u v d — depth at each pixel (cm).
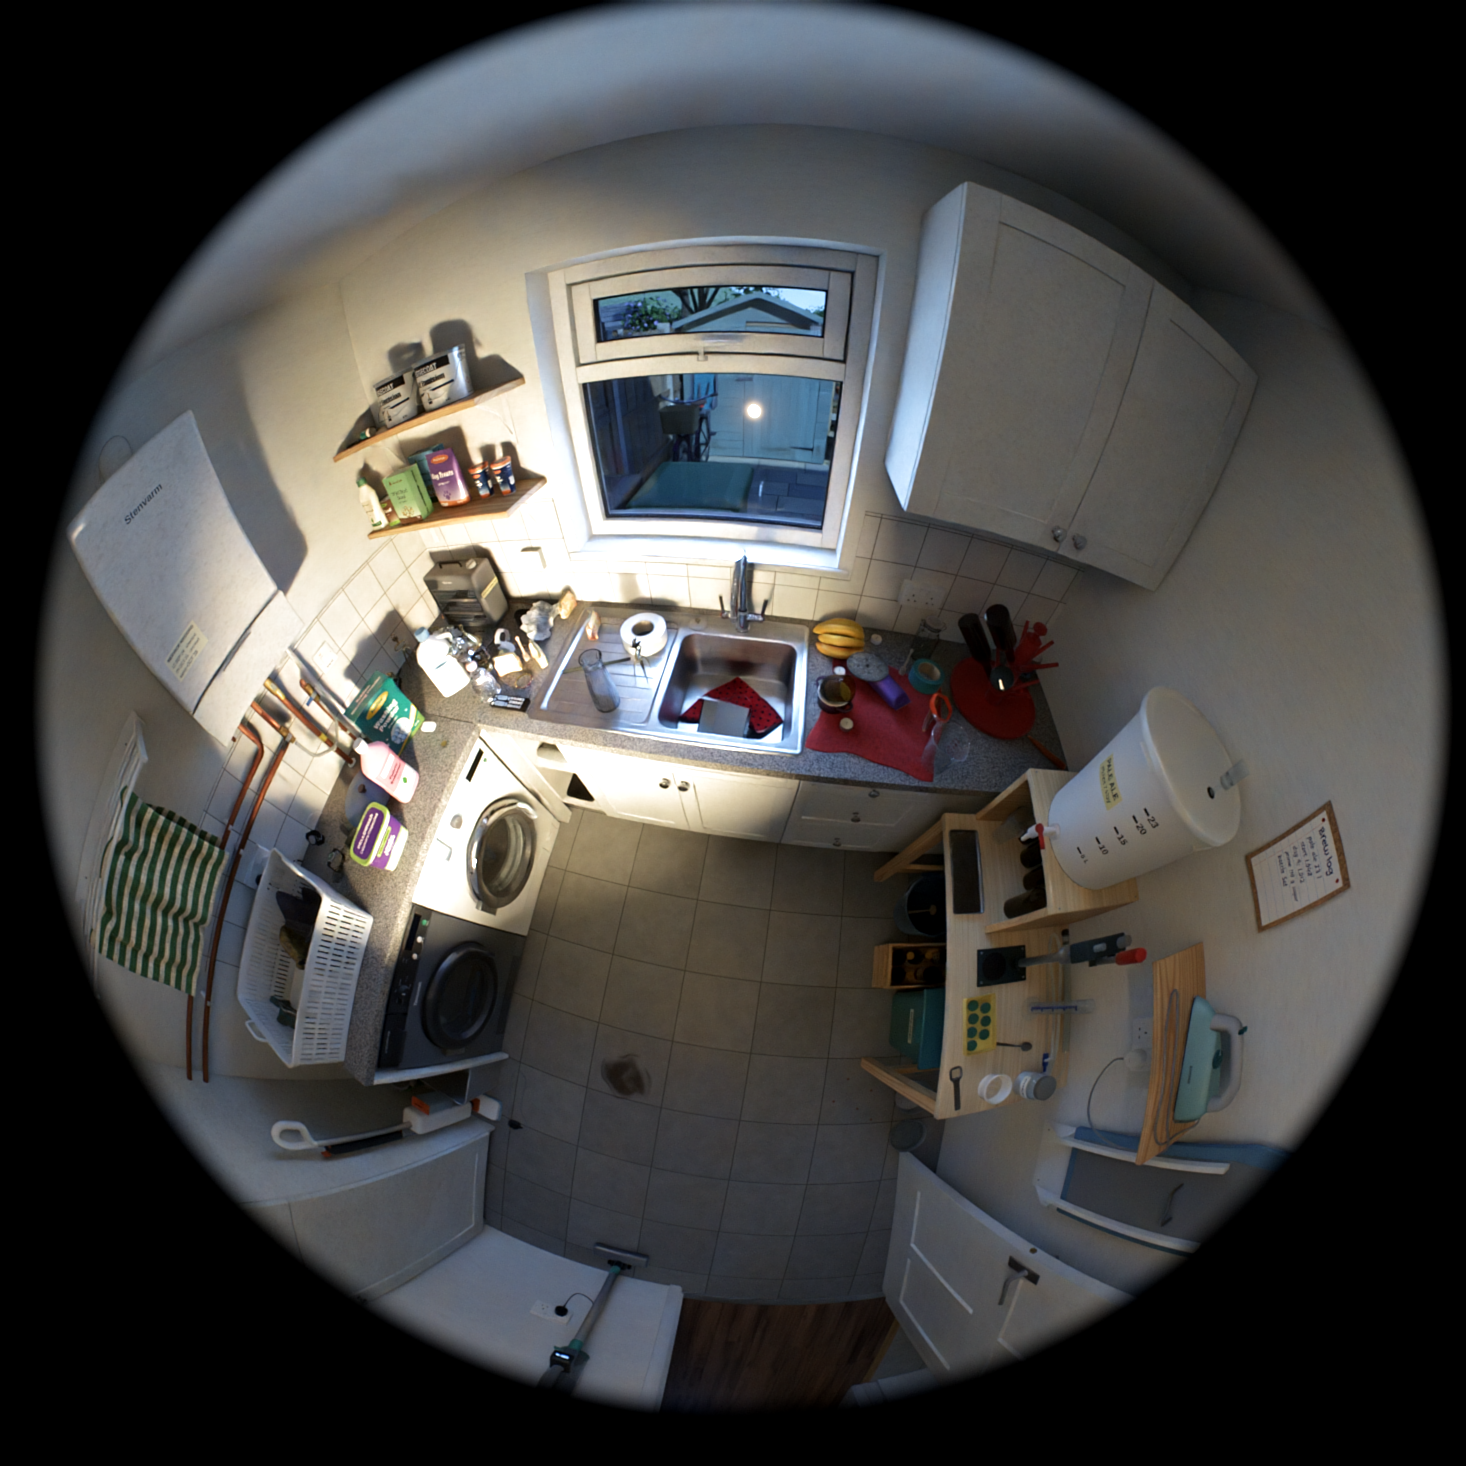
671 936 156.8
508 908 136.2
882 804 126.9
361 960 63.2
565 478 109.3
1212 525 44.1
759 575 130.0
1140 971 52.1
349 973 59.7
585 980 141.7
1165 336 23.0
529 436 94.7
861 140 22.4
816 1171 89.2
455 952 97.1
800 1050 126.6
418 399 68.7
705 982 145.0
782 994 142.2
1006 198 17.6
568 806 191.9
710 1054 125.5
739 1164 92.6
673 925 159.9
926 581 120.4
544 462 102.2
